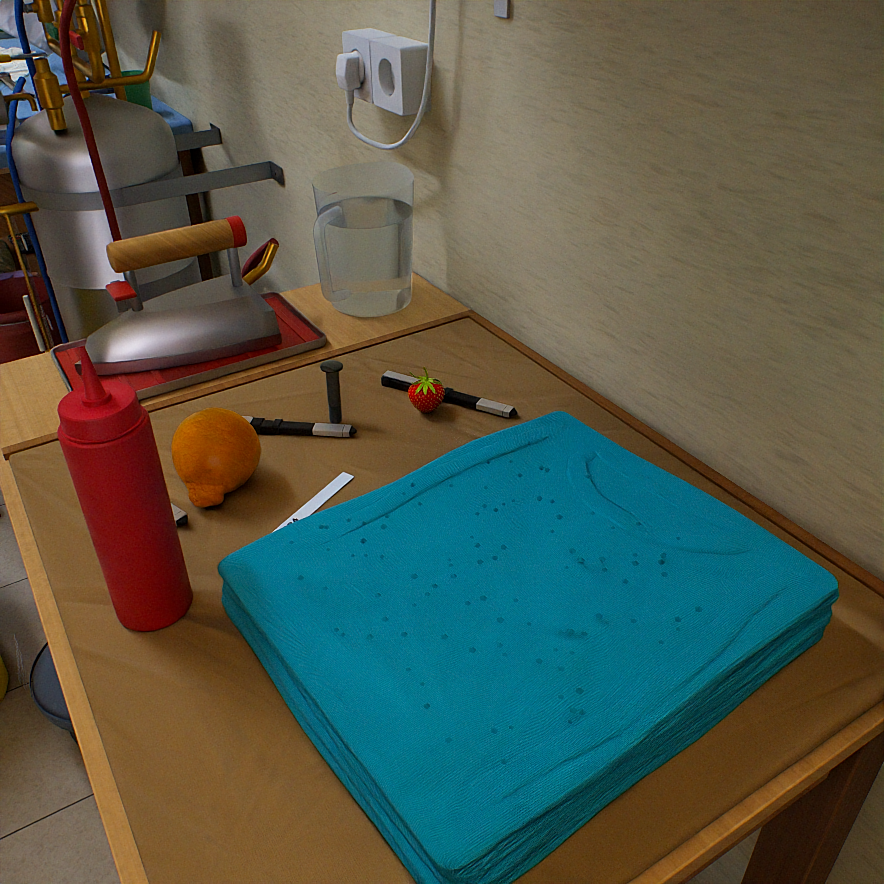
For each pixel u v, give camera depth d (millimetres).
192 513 675
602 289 801
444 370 858
